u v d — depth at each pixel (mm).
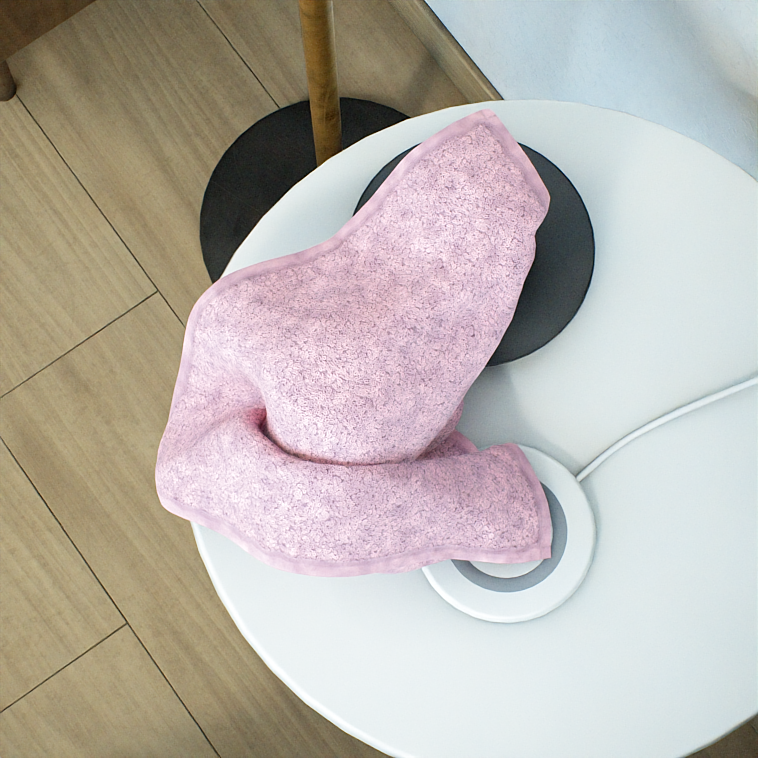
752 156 1116
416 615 927
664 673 917
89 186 1569
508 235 845
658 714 912
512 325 949
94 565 1487
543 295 953
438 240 853
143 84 1592
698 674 917
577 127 991
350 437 835
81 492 1503
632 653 920
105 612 1478
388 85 1586
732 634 921
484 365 873
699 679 916
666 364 957
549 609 920
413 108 1580
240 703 1457
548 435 949
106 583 1483
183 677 1463
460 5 1452
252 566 935
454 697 917
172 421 939
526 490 917
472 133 866
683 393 953
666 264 971
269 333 853
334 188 985
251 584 933
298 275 884
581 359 959
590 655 920
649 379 955
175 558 1487
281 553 860
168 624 1474
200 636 1471
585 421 950
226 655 1467
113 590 1482
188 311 1539
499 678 918
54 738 1454
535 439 949
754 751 1439
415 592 930
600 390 954
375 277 864
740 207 977
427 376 851
